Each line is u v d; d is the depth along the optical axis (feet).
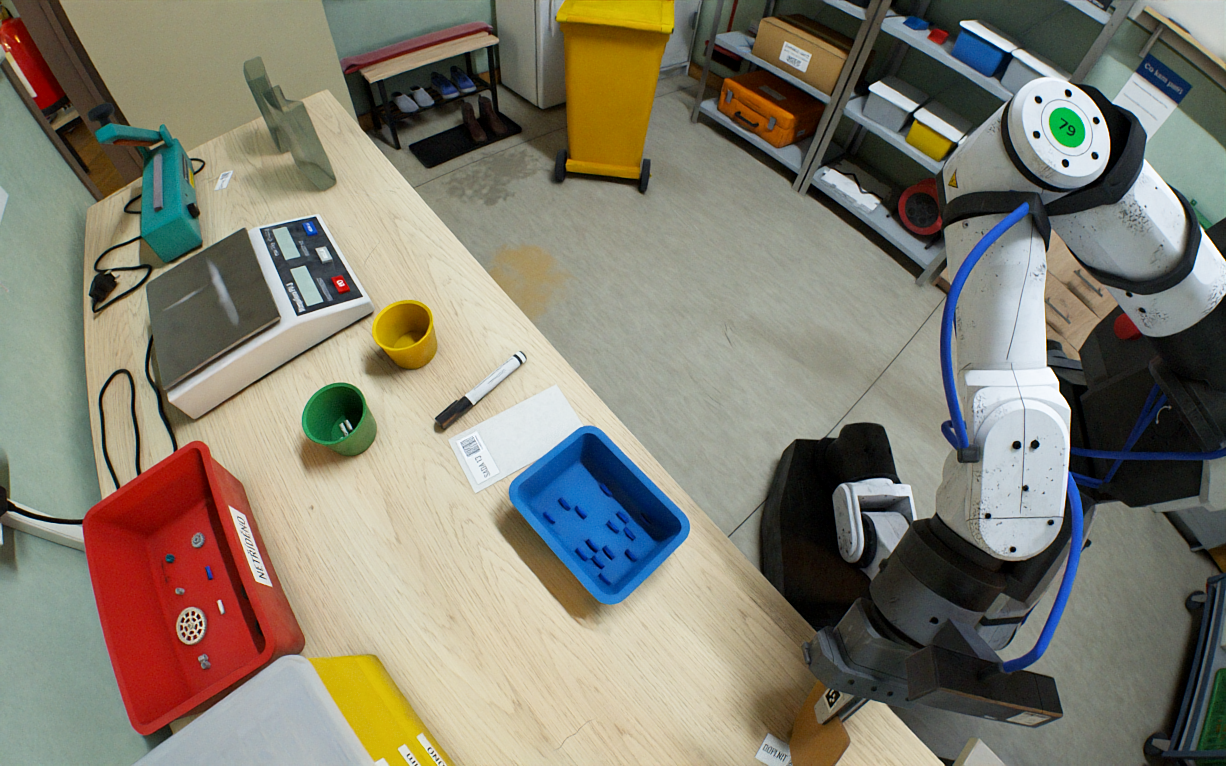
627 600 1.499
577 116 6.086
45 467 1.219
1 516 0.877
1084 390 1.758
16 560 0.883
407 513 1.582
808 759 1.137
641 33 4.966
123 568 1.173
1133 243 0.770
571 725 1.275
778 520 3.962
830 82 5.877
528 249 6.131
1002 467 0.825
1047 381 0.824
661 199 6.913
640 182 6.966
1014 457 0.813
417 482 1.645
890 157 7.128
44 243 1.751
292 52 5.032
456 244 2.280
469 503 1.626
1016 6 4.326
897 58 5.998
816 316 5.956
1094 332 1.563
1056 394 0.800
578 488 1.679
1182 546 4.451
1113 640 3.811
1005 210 0.824
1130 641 3.787
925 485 4.798
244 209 2.342
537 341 2.013
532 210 6.552
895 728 1.293
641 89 5.655
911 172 6.976
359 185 2.488
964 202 0.906
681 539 1.465
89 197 2.512
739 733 1.287
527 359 1.961
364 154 2.652
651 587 1.527
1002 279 0.867
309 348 1.896
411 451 1.705
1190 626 3.815
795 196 7.315
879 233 7.064
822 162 7.307
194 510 1.455
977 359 0.931
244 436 1.653
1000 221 0.853
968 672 0.717
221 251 1.841
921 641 0.940
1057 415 0.776
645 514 1.641
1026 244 0.835
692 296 5.933
